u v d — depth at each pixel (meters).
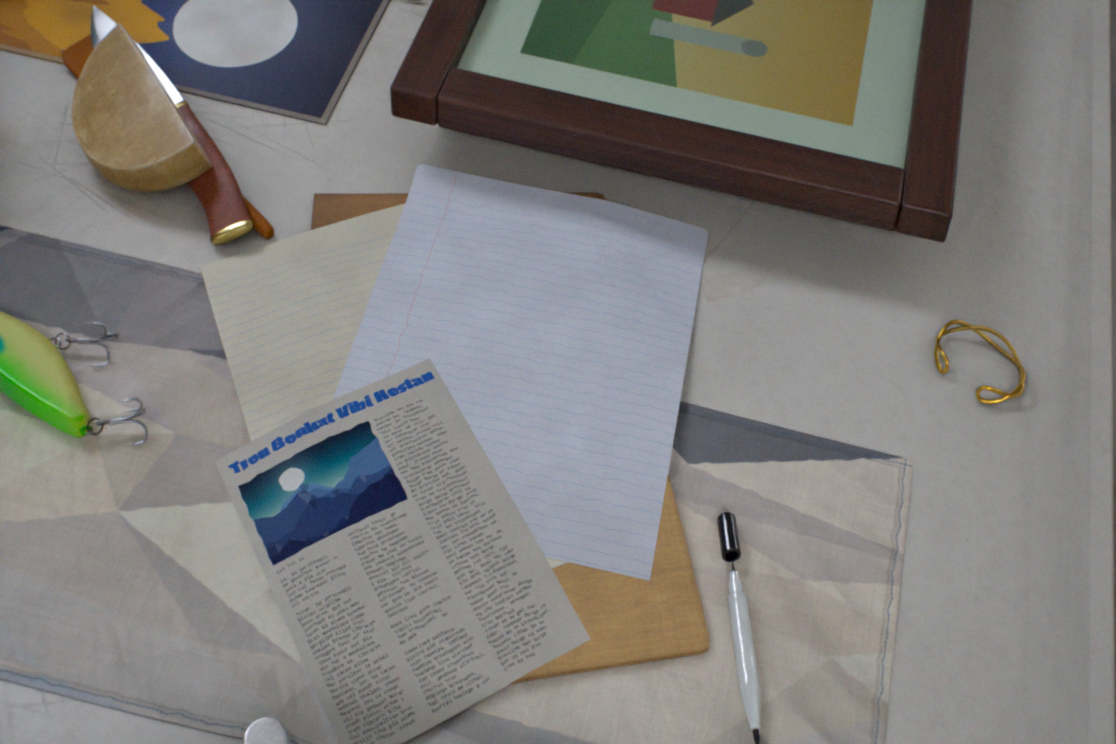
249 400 0.902
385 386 0.907
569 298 0.963
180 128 0.991
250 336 0.935
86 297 0.954
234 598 0.818
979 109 1.121
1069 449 0.916
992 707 0.800
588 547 0.840
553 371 0.922
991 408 0.934
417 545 0.835
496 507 0.853
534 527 0.846
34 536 0.837
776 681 0.803
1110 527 0.880
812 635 0.822
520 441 0.885
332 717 0.771
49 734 0.763
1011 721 0.795
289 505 0.850
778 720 0.788
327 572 0.821
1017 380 0.950
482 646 0.800
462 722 0.778
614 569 0.832
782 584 0.842
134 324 0.941
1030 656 0.821
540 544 0.839
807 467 0.896
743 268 1.002
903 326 0.975
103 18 1.106
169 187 1.005
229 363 0.922
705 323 0.968
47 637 0.797
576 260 0.985
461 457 0.875
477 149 1.064
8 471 0.865
